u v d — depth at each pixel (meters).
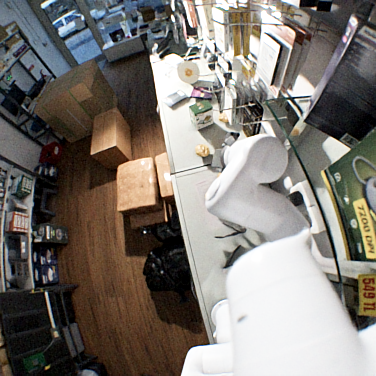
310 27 0.190
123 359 1.063
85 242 1.597
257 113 0.425
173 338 1.161
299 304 0.064
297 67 0.250
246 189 0.219
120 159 1.734
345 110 0.149
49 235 1.355
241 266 0.111
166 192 1.346
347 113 0.150
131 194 1.334
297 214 0.204
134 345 1.139
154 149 1.926
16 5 0.909
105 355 1.076
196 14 0.797
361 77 0.102
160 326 1.219
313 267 0.086
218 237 0.566
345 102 0.141
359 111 0.135
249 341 0.062
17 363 0.394
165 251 1.233
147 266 1.247
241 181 0.216
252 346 0.058
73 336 1.067
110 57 2.849
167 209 1.562
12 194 1.305
